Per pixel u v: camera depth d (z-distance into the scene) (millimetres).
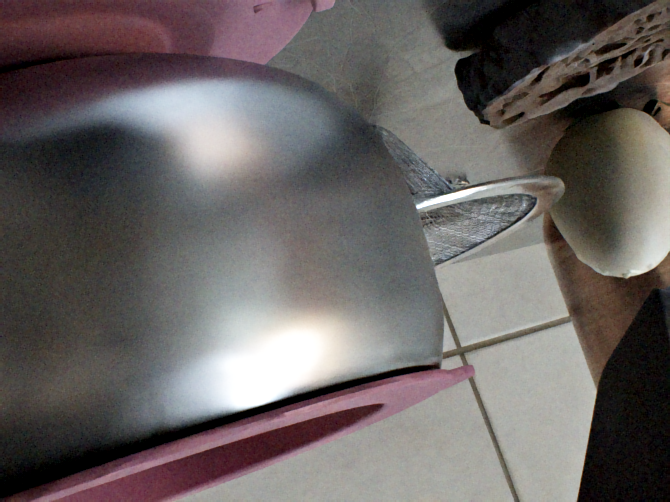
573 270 549
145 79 207
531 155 491
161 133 199
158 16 246
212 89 209
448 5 305
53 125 196
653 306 117
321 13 282
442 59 342
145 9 240
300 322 201
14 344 186
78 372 187
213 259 196
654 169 427
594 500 121
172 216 195
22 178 191
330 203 211
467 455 675
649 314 118
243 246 199
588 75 349
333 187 213
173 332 191
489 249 667
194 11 248
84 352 187
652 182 424
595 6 310
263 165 205
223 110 206
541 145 481
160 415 191
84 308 188
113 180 193
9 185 190
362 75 332
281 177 206
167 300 192
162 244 193
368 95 350
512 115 344
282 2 263
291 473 616
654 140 435
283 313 200
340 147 219
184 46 264
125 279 190
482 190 331
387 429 653
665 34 338
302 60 306
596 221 423
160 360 190
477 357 700
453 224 394
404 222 228
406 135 402
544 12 317
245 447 287
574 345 741
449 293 703
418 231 235
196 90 207
